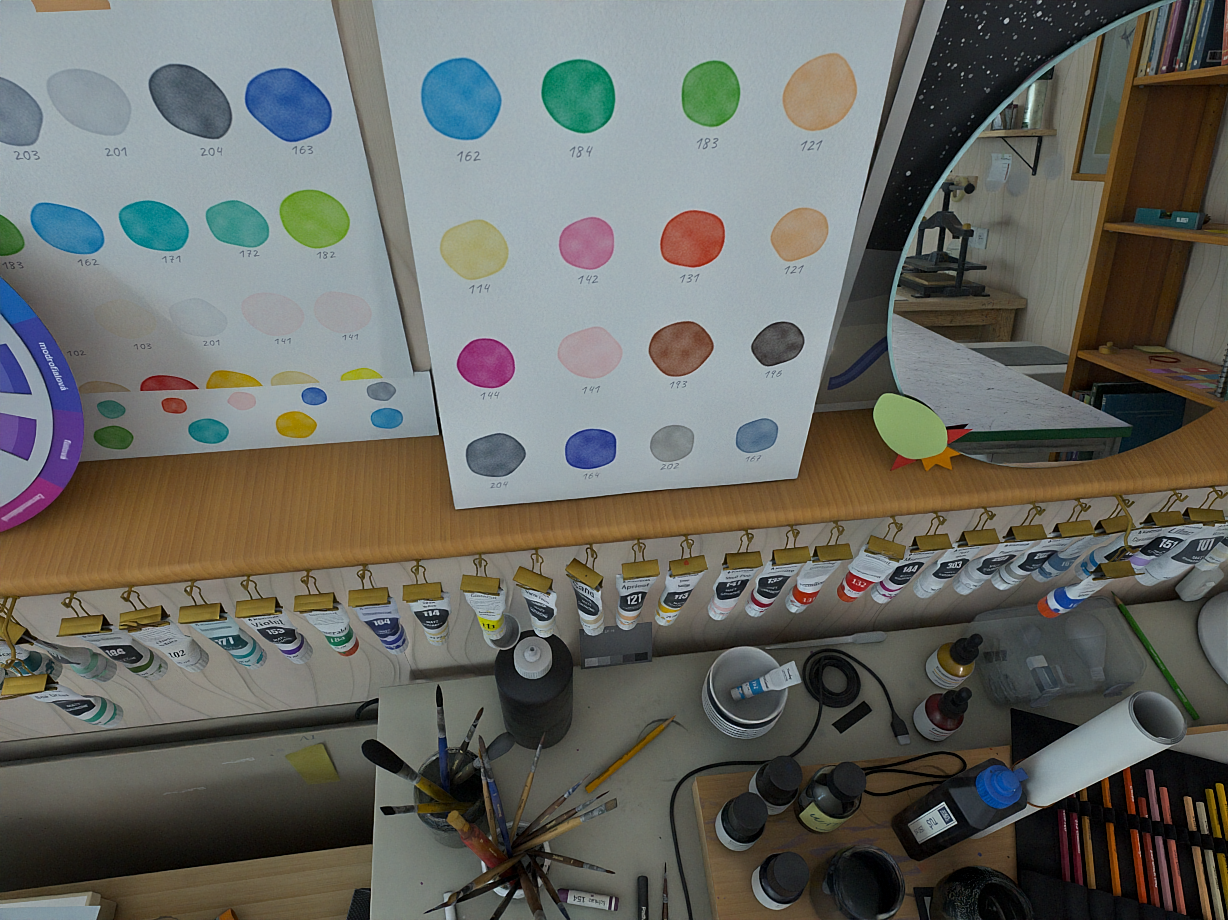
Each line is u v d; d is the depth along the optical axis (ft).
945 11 1.235
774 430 1.689
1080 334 1.631
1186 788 2.749
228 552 1.632
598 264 1.375
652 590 2.774
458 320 1.409
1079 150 1.390
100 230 1.352
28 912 2.936
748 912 2.476
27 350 1.399
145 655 1.830
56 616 2.383
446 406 1.528
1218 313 1.635
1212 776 2.774
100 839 3.676
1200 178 1.447
